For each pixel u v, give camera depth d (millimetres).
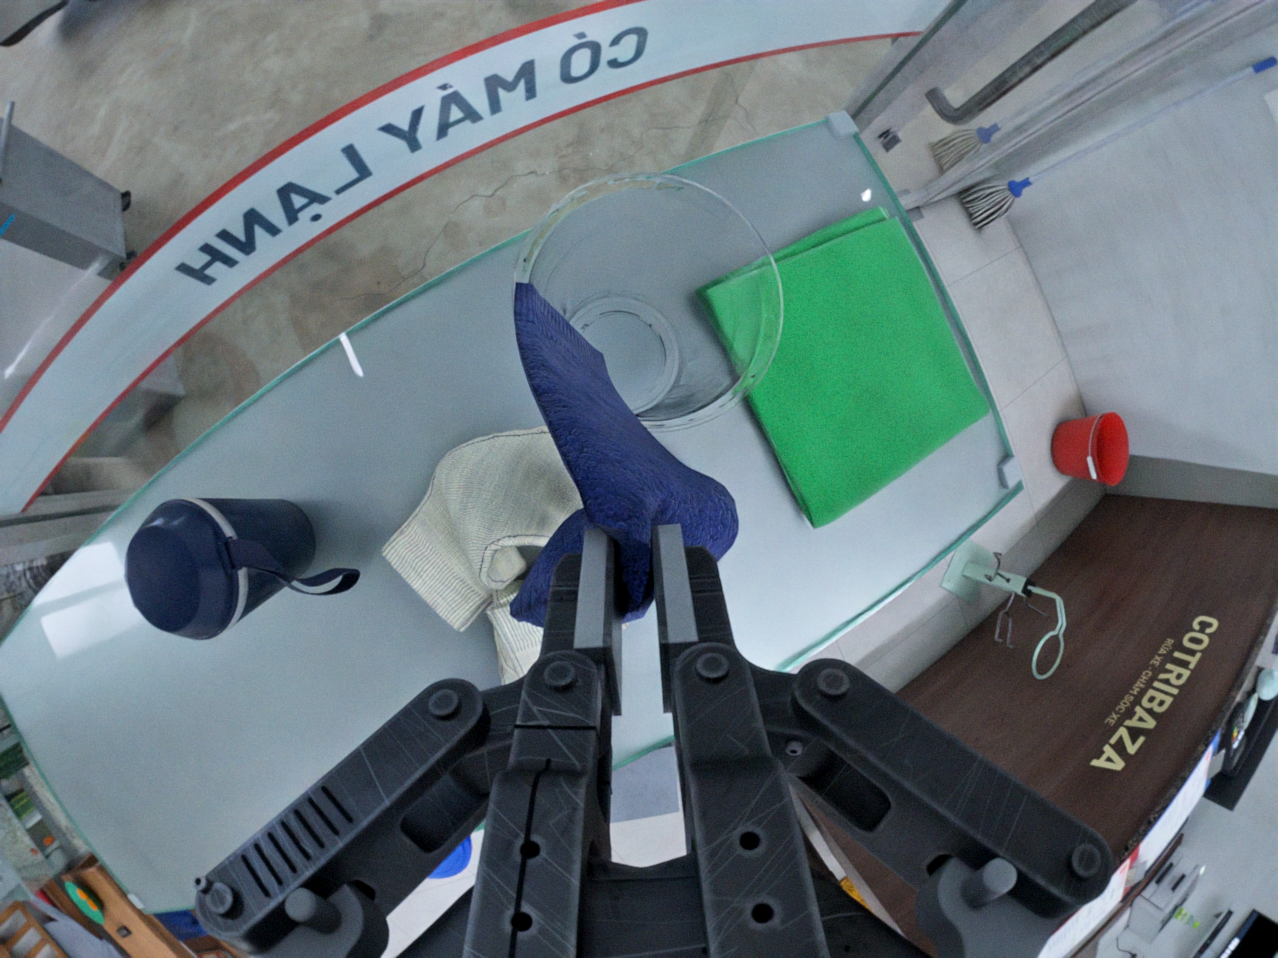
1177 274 996
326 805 54
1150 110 775
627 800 1185
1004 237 1583
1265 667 579
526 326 173
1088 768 813
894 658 1554
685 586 95
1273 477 837
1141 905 926
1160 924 791
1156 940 813
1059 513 1654
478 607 335
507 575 316
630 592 107
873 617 1534
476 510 295
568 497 341
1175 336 1106
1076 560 1512
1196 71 540
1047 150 1240
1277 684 492
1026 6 286
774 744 72
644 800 1192
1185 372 1117
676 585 95
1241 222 671
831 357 360
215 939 1072
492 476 311
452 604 332
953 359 374
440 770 64
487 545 284
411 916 1351
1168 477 1340
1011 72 357
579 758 64
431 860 65
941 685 1452
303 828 51
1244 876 655
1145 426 1385
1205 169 707
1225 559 923
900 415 369
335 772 59
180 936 1007
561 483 340
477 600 335
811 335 357
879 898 870
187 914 1046
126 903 781
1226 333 891
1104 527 1538
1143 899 943
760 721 67
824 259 356
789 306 354
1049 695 1107
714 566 105
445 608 331
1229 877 733
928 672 1550
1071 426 1543
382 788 58
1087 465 1443
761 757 61
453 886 1372
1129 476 1548
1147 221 1016
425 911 1359
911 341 370
